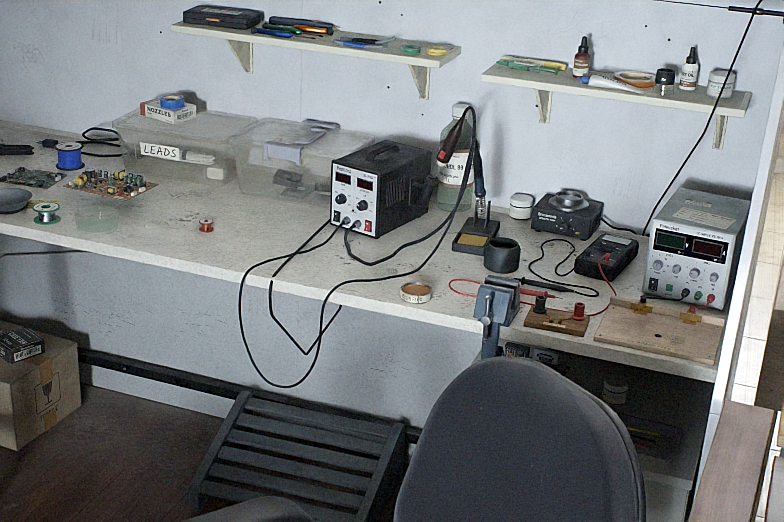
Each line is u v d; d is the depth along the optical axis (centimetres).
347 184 242.6
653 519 228.4
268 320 300.6
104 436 307.3
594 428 144.3
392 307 217.1
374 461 280.9
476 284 226.1
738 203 228.4
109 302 317.6
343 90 268.6
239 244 238.9
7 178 267.2
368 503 270.1
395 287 223.3
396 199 244.8
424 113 263.5
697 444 232.6
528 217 258.1
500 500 156.8
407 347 288.4
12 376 294.5
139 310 314.8
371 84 265.5
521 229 253.2
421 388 291.4
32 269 323.2
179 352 315.3
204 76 280.5
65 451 300.2
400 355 290.0
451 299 219.5
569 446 147.2
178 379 313.0
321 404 304.5
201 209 255.7
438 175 245.0
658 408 244.8
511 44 250.2
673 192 249.5
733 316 185.6
